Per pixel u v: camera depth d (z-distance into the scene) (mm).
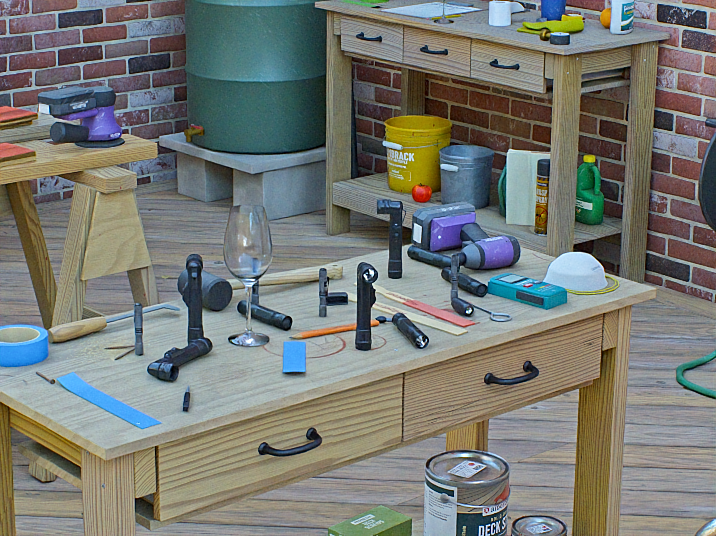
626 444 4628
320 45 6645
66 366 2841
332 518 4176
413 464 4485
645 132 5786
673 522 4171
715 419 4794
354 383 2814
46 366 2841
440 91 6598
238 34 6507
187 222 6643
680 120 5749
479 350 3033
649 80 5739
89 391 2734
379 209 3265
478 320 3080
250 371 2827
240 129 6612
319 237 6464
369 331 2919
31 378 2788
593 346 3233
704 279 5795
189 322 2918
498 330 3030
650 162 5838
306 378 2799
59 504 4237
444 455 3546
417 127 6435
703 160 5158
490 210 6078
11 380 2779
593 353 3238
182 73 7196
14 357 2833
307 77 6615
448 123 6350
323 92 6719
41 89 6782
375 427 2911
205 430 2634
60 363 2855
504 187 5961
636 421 4776
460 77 5839
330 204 6456
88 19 6846
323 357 2893
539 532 3382
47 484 4346
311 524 4143
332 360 2880
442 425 3016
